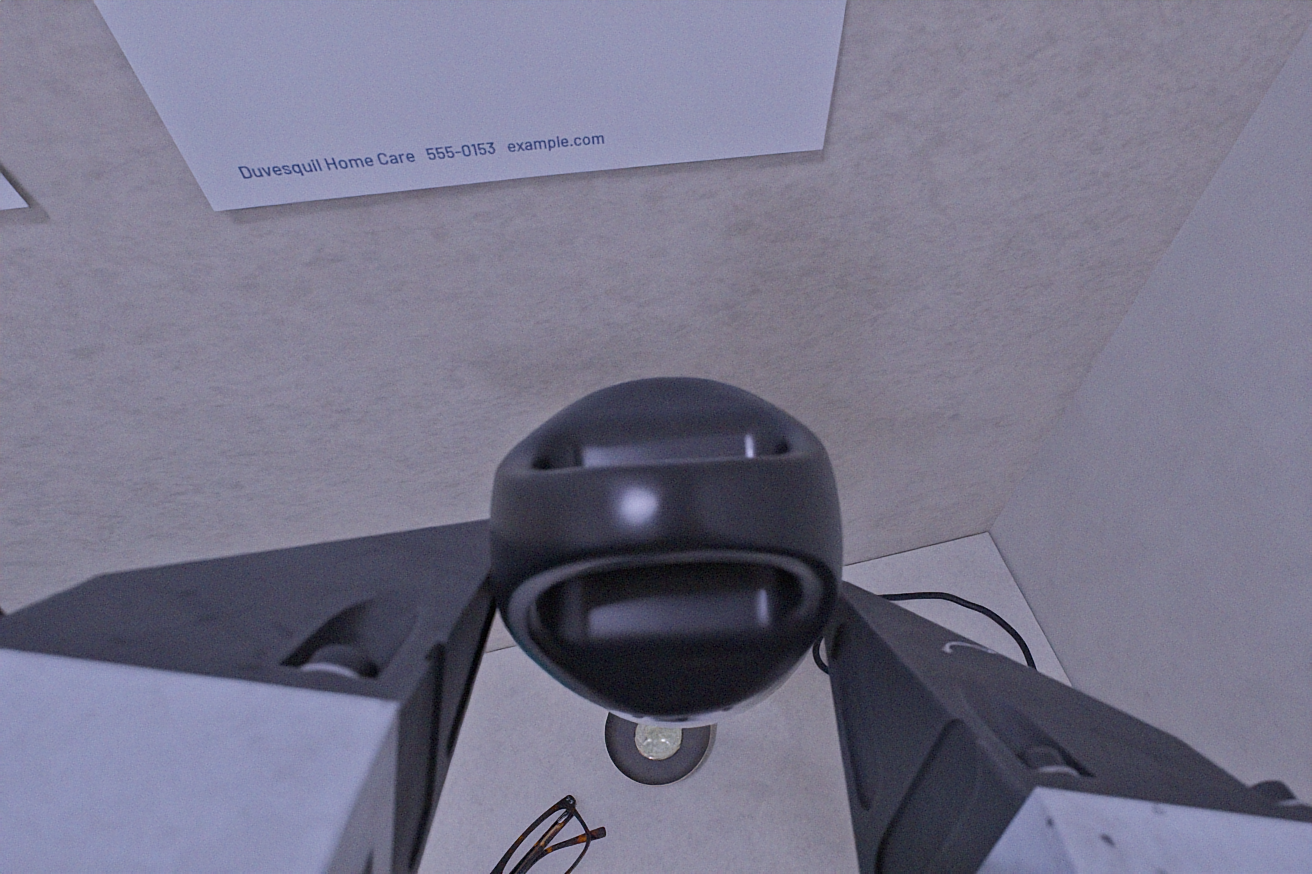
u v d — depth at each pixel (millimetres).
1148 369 428
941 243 348
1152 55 296
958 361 427
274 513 370
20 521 329
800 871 483
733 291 336
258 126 225
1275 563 372
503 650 560
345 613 71
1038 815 62
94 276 250
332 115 229
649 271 313
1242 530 388
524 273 297
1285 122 323
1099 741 80
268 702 51
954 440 499
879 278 355
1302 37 309
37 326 259
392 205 259
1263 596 383
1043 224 356
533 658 93
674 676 96
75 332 264
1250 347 362
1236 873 60
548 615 90
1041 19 270
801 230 318
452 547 97
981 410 478
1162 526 442
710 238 308
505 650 560
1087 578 522
